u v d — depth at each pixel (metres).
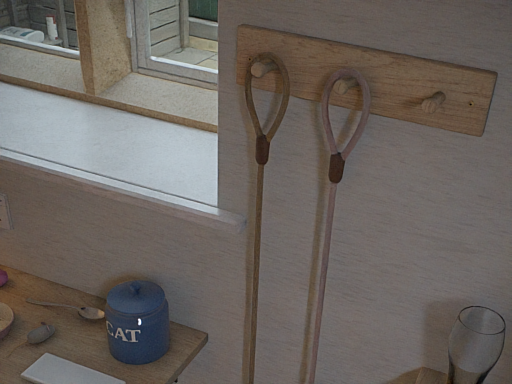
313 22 0.968
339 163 1.003
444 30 0.906
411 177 1.033
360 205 1.092
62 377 1.221
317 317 1.173
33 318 1.369
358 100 0.981
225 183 1.171
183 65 1.536
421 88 0.937
